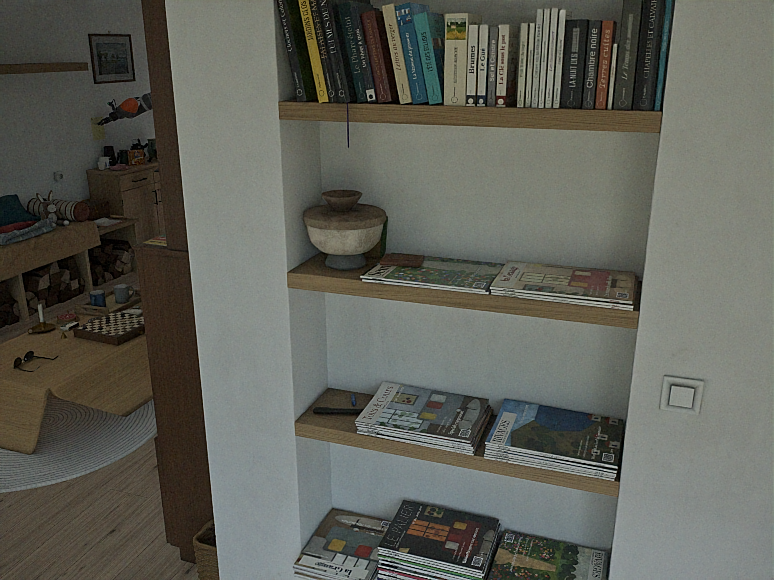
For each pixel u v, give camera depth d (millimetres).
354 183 1862
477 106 1489
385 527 2108
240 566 2123
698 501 1583
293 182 1744
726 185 1373
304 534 2034
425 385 1972
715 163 1368
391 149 1800
